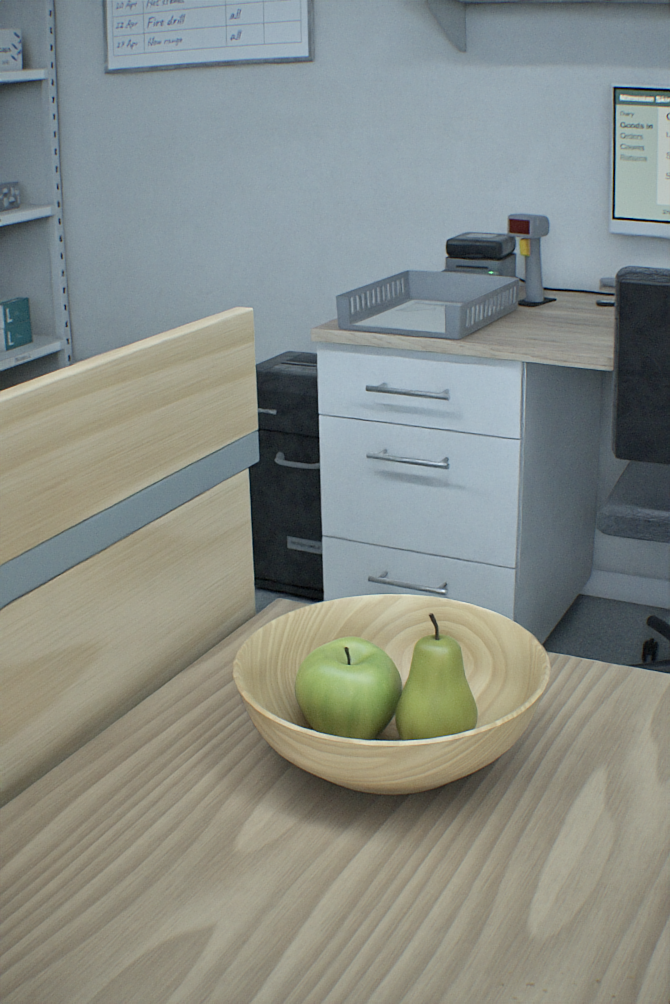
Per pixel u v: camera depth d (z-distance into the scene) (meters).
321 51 2.690
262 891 0.681
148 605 0.921
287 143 2.812
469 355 2.092
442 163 2.643
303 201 2.843
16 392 0.753
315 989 0.597
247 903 0.670
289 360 2.801
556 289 2.571
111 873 0.697
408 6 2.552
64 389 0.793
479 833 0.731
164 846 0.725
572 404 2.410
